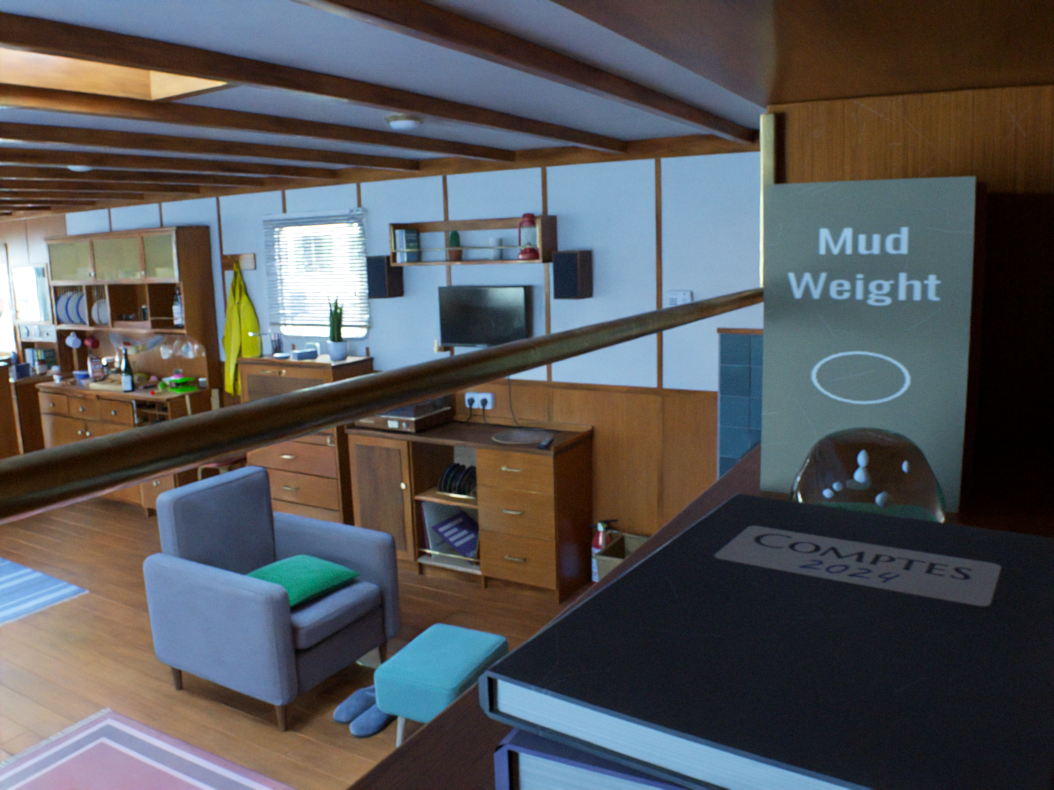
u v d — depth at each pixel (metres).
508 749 0.218
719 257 3.881
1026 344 0.564
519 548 4.195
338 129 3.165
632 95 2.502
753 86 0.552
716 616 0.245
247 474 3.607
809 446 0.475
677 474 4.163
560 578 4.152
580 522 4.315
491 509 4.242
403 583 4.482
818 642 0.226
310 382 4.810
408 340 4.865
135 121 2.834
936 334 0.432
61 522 5.612
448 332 4.585
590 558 4.449
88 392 5.771
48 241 6.080
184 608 3.163
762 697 0.200
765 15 0.372
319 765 2.870
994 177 0.557
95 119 2.736
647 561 0.290
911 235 0.430
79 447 0.163
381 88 2.438
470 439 4.289
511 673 0.216
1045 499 0.453
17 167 3.852
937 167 0.574
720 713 0.194
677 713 0.195
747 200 3.773
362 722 3.050
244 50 1.925
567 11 1.710
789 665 0.214
